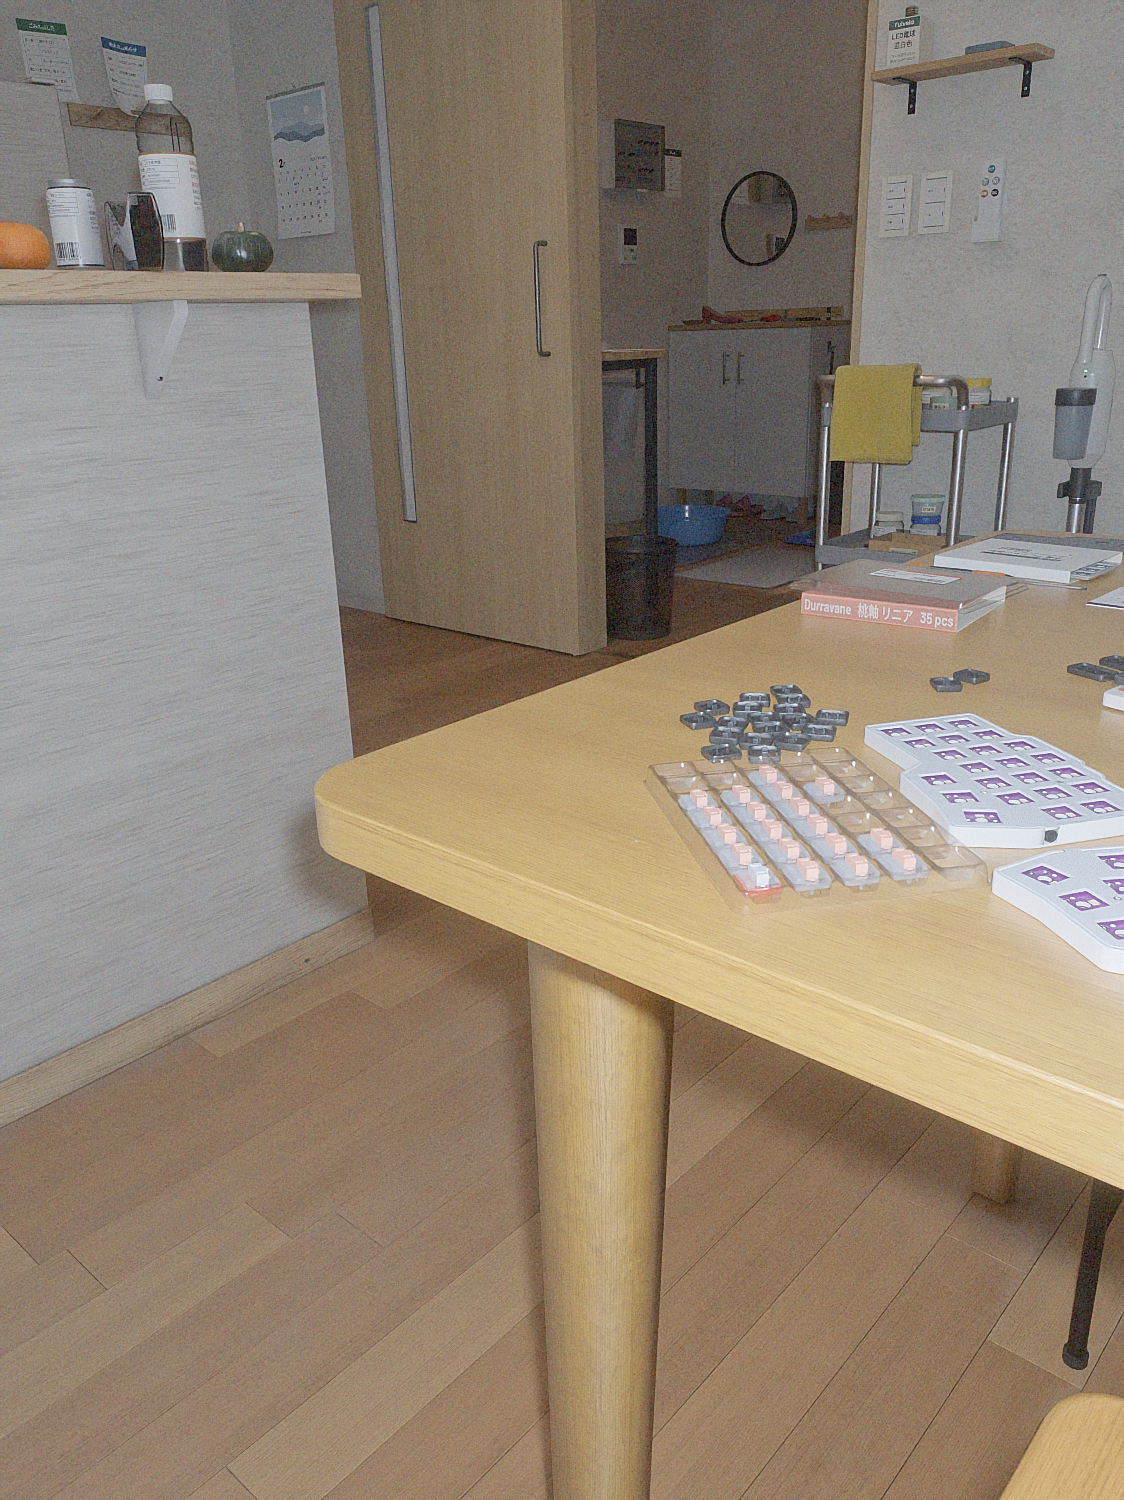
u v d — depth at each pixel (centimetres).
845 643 78.5
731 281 584.5
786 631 82.1
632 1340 68.4
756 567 462.7
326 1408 106.9
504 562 355.7
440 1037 162.5
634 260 543.9
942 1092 36.0
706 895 44.6
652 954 42.8
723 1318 115.1
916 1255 122.0
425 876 50.9
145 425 142.5
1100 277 219.0
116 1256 125.5
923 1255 122.0
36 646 138.0
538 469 335.9
